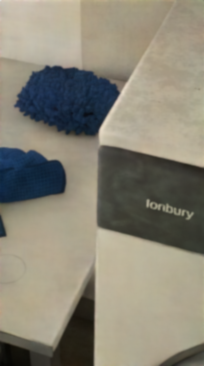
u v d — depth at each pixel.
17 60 1.733
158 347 1.027
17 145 1.495
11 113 1.576
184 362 1.001
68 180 1.419
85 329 2.242
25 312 1.179
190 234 0.862
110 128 0.818
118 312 1.007
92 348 2.189
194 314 0.957
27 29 1.675
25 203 1.369
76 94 1.543
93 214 1.351
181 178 0.814
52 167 1.377
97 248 0.940
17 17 1.663
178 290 0.938
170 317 0.977
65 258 1.269
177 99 0.862
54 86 1.558
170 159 0.811
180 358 1.044
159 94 0.868
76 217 1.344
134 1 1.539
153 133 0.813
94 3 1.575
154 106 0.850
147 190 0.842
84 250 1.284
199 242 0.865
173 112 0.842
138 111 0.842
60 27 1.642
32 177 1.370
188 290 0.932
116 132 0.815
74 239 1.303
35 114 1.543
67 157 1.470
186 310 0.957
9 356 2.089
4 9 1.661
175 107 0.850
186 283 0.925
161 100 0.859
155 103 0.855
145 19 1.558
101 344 1.067
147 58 0.927
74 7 1.597
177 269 0.915
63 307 1.188
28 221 1.334
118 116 0.834
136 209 0.866
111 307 1.005
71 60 1.689
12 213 1.349
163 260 0.913
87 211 1.356
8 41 1.714
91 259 1.268
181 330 0.987
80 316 2.273
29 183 1.370
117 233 0.912
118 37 1.609
